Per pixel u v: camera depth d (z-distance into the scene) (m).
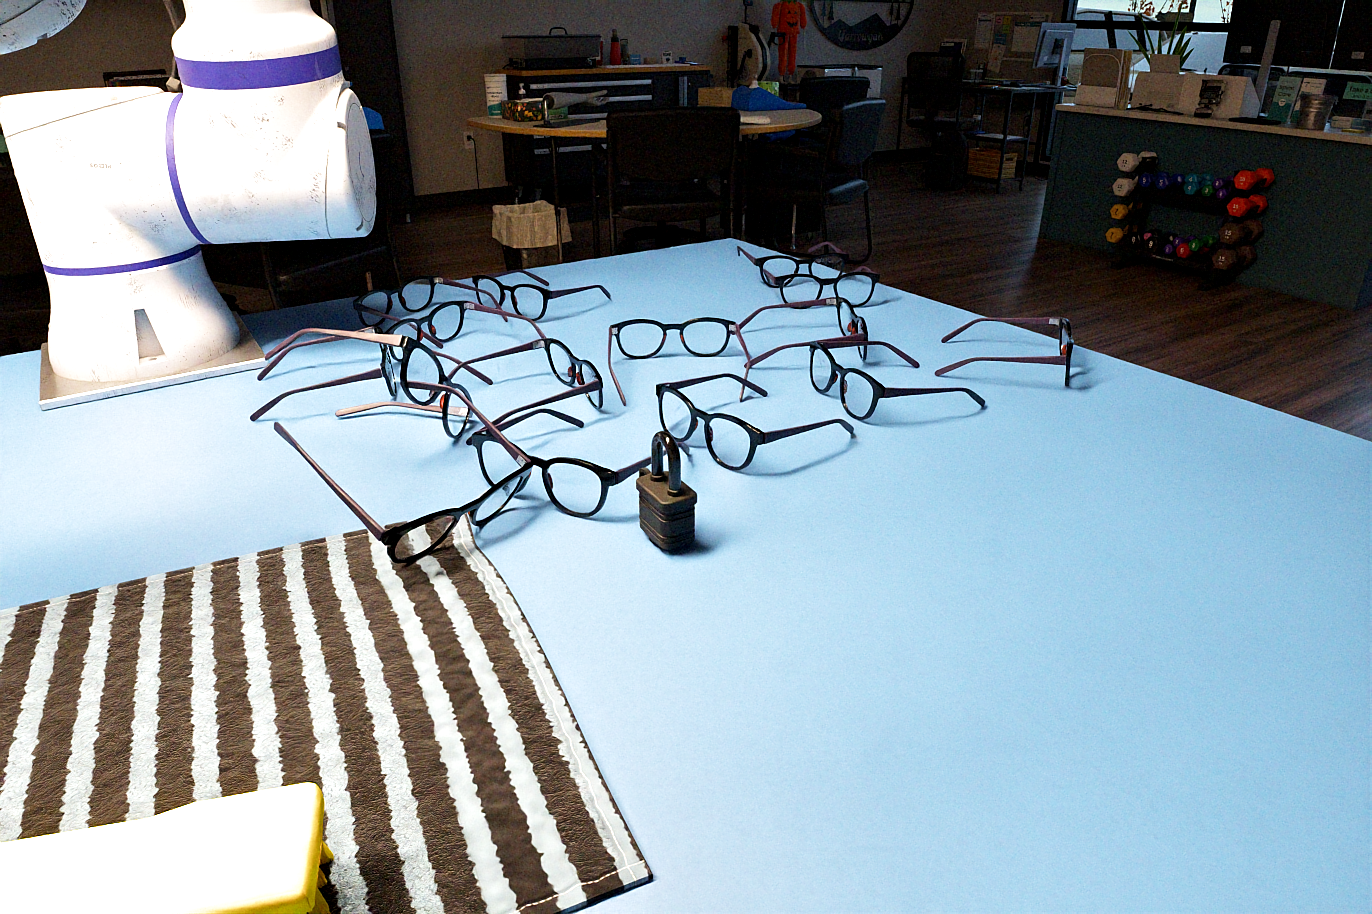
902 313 1.155
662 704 0.491
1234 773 0.440
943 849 0.402
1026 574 0.606
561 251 4.183
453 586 0.587
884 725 0.475
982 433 0.816
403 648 0.528
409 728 0.468
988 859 0.397
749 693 0.499
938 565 0.617
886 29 7.636
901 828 0.413
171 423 0.837
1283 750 0.454
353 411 0.845
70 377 0.914
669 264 1.389
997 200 6.415
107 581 0.596
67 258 0.871
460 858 0.394
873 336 1.070
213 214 0.881
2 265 2.334
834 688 0.502
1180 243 4.326
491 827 0.409
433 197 6.074
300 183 0.873
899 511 0.685
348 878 0.383
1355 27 4.014
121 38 4.763
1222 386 3.092
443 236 5.278
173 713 0.475
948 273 4.489
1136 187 4.407
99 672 0.505
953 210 6.043
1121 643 0.537
